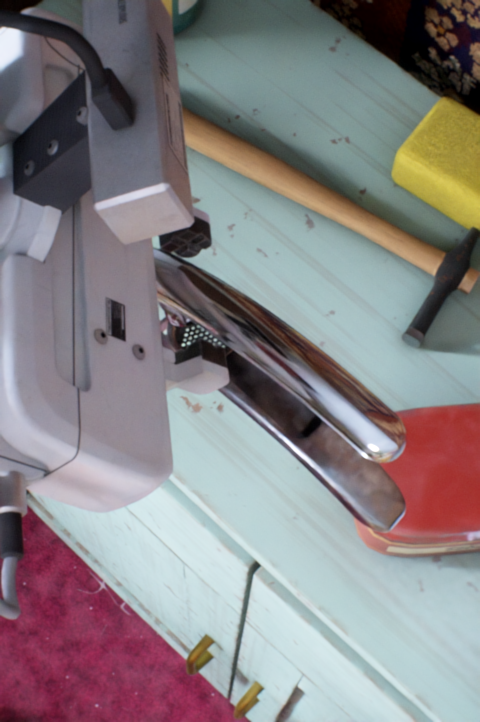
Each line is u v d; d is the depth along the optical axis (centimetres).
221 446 73.8
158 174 35.0
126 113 35.5
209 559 80.1
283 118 83.4
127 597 135.3
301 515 72.2
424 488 67.7
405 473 68.0
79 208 43.9
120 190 35.2
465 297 78.2
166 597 115.0
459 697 68.0
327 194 79.2
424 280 78.6
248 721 144.1
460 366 76.2
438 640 69.3
